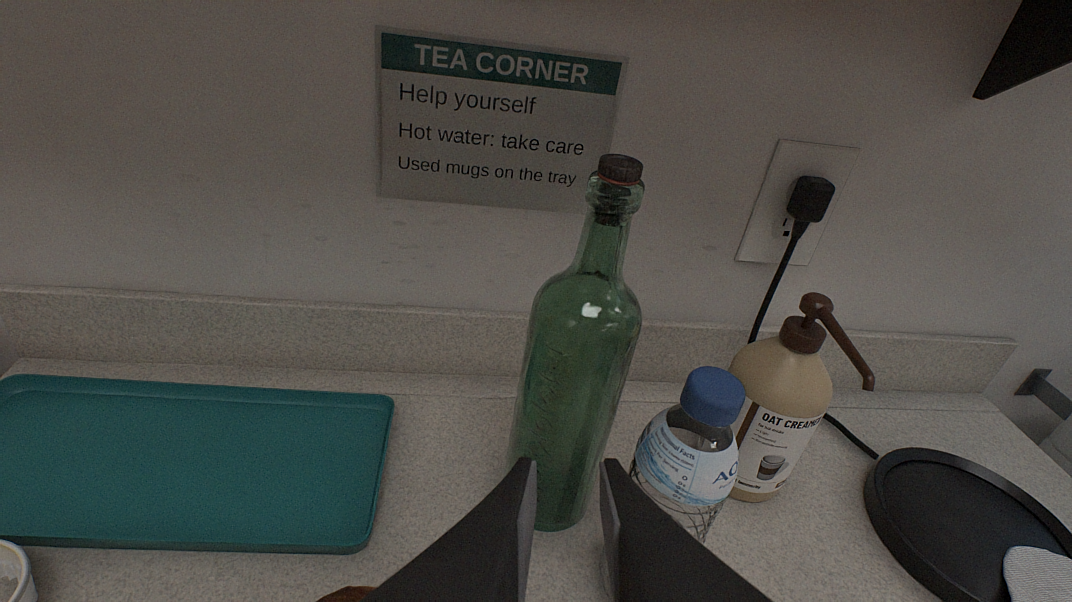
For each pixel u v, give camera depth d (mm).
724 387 322
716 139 508
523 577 104
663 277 585
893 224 576
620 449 554
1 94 430
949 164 545
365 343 576
